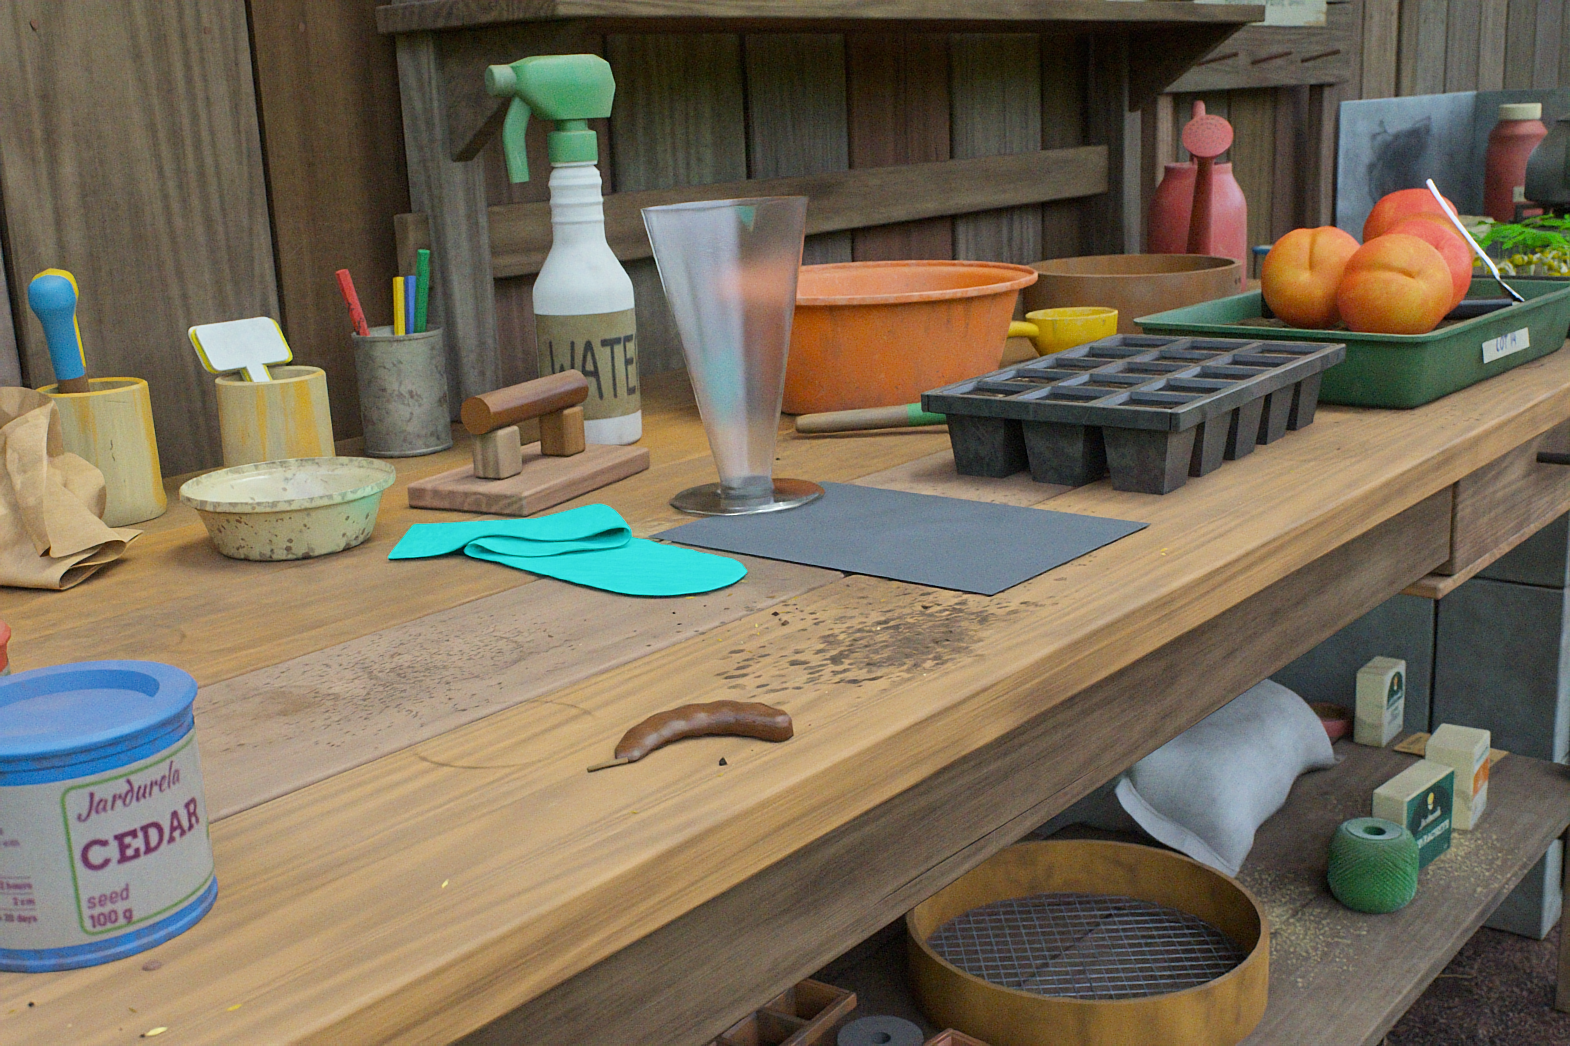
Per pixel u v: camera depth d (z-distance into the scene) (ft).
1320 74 8.581
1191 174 6.440
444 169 4.471
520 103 4.021
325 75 4.415
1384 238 4.320
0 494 3.182
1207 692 3.407
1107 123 7.199
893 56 6.242
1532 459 4.858
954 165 6.373
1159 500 3.411
